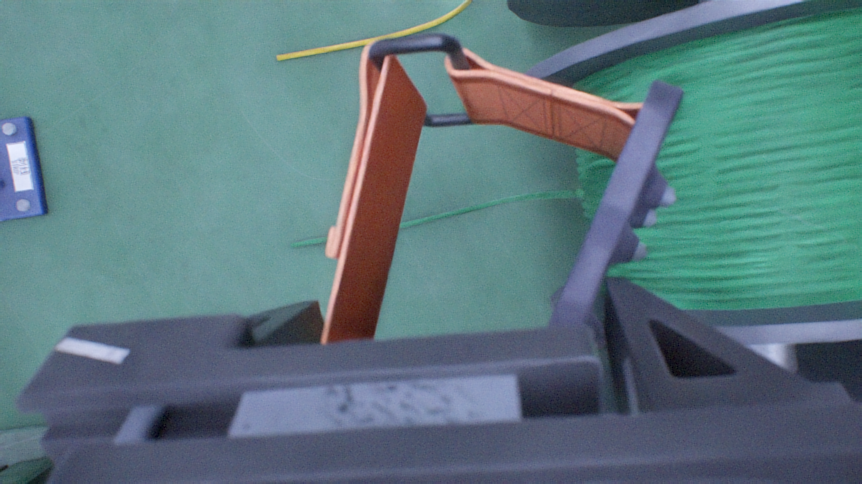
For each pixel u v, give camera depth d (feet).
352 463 0.256
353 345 0.315
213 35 1.486
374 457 0.257
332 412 0.291
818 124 0.633
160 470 0.265
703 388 0.370
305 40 1.486
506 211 1.502
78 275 1.510
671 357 0.432
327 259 1.507
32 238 1.506
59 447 0.334
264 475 0.256
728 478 0.244
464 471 0.247
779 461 0.238
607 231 0.447
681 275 0.708
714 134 0.667
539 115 0.550
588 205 0.859
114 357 0.328
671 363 0.434
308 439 0.269
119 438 0.303
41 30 1.486
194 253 1.507
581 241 1.504
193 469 0.263
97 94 1.492
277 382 0.303
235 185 1.500
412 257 1.507
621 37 0.648
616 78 0.739
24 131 1.470
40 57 1.488
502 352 0.299
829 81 0.632
